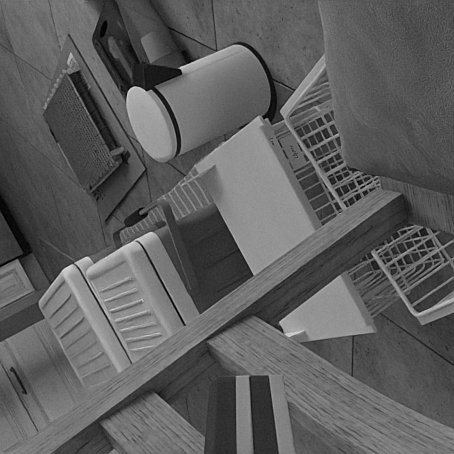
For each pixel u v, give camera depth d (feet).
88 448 2.001
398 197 2.451
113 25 6.863
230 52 5.393
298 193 4.238
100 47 7.229
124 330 6.840
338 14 1.923
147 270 5.920
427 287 5.000
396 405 1.765
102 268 6.557
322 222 5.671
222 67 5.272
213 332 2.150
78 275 7.437
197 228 6.165
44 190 11.361
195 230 6.154
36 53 9.069
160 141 5.162
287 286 2.268
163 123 5.026
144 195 8.271
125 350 7.094
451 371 5.188
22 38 9.234
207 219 6.217
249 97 5.329
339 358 6.355
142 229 8.719
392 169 2.084
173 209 7.764
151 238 5.998
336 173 5.264
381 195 2.488
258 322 2.163
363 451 1.658
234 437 0.458
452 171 1.848
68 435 1.978
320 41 4.799
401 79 1.801
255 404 0.505
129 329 6.700
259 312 2.228
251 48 5.413
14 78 10.170
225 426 0.474
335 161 5.183
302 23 4.865
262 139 4.271
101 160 8.376
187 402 10.210
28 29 8.933
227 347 2.093
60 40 8.283
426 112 1.780
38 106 9.871
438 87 1.709
